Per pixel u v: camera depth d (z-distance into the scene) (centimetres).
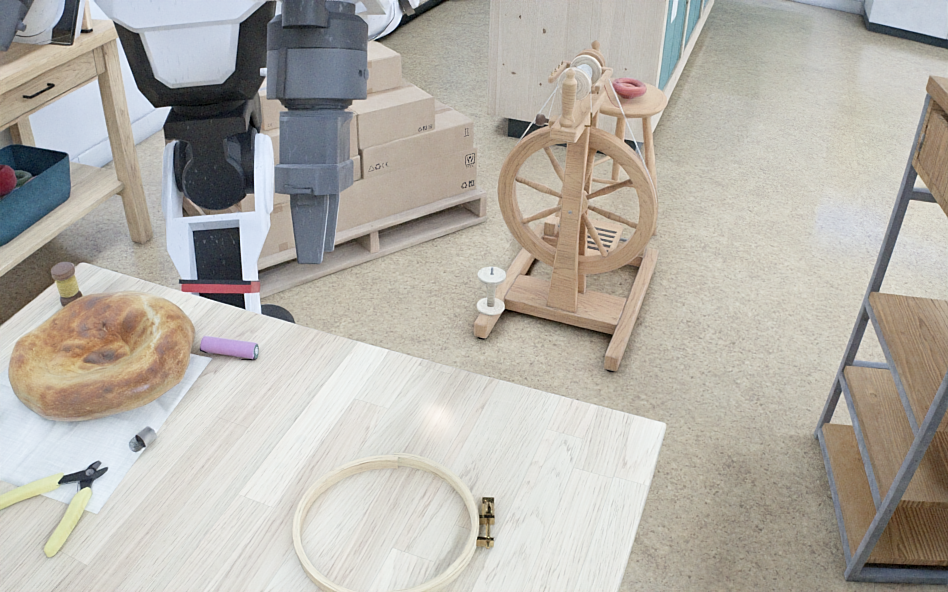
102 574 63.7
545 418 82.0
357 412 82.0
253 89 115.9
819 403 210.3
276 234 239.4
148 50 106.2
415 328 233.8
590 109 195.3
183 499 71.4
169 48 106.3
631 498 73.4
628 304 235.5
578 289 238.7
